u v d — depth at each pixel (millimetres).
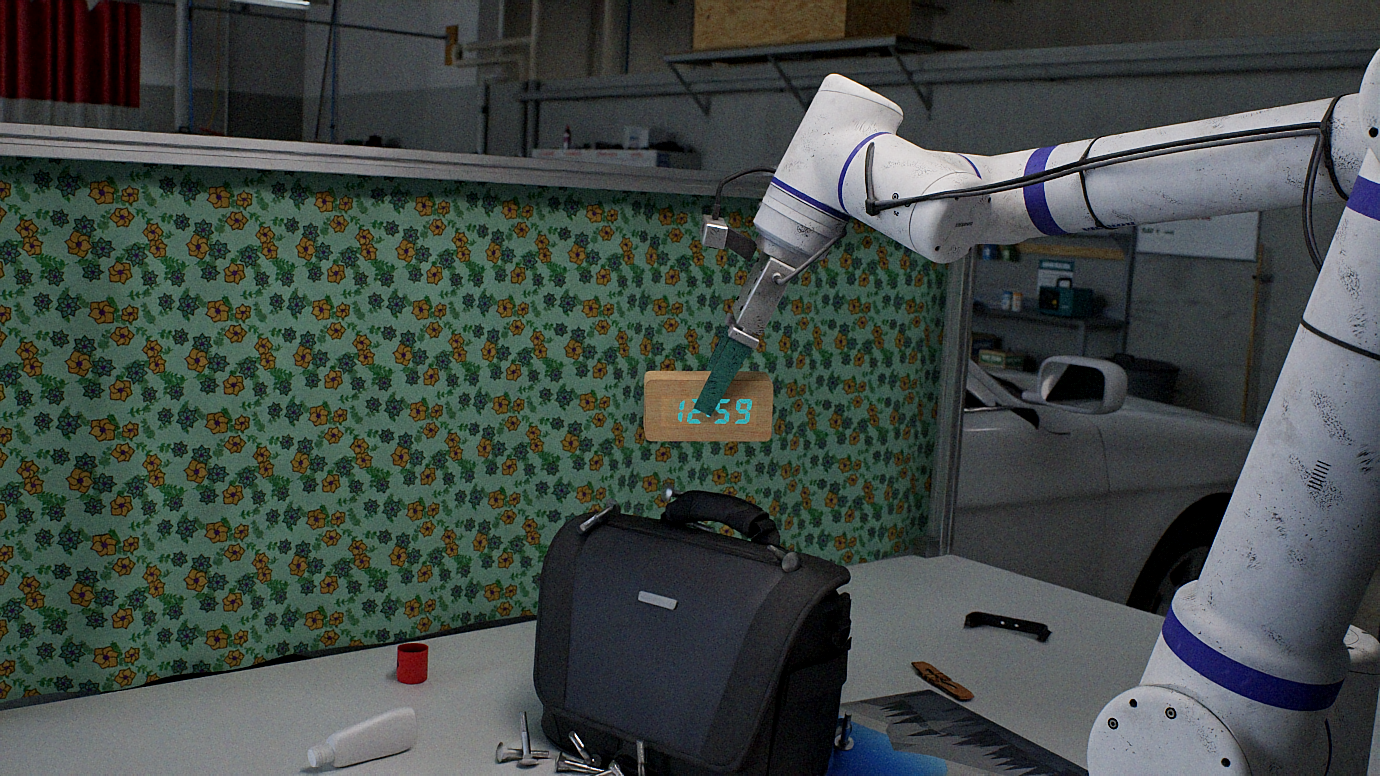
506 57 13092
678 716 1589
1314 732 1182
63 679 1797
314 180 1914
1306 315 1135
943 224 1414
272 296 1892
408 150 1931
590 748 1684
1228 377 7457
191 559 1879
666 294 2340
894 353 2690
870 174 1458
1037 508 3276
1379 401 1079
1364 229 1077
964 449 3110
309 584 2004
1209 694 1174
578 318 2221
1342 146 1234
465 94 13935
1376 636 4975
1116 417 3530
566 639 1701
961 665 2120
